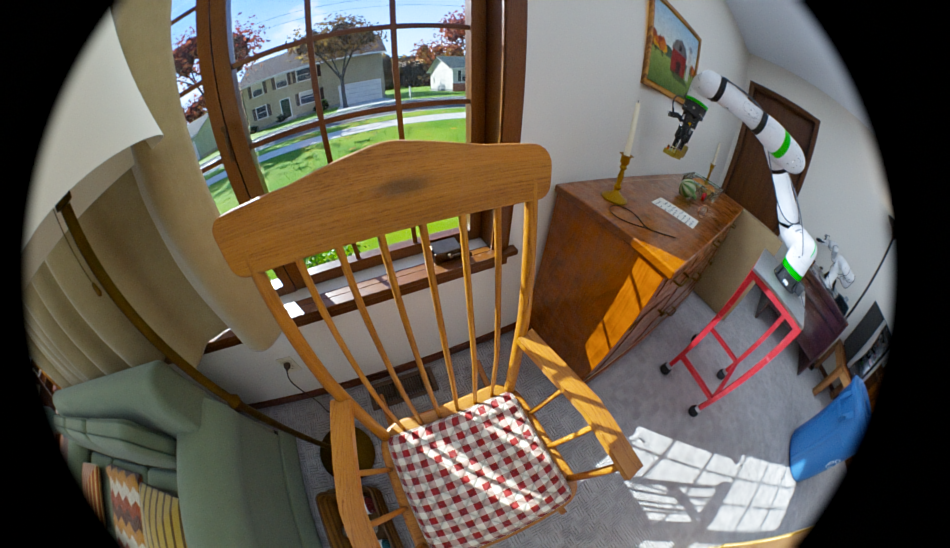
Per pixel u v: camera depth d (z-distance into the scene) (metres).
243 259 0.266
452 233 0.883
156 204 0.206
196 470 0.255
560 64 0.512
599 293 0.747
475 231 0.911
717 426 0.711
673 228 0.595
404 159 0.305
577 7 0.386
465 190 0.359
